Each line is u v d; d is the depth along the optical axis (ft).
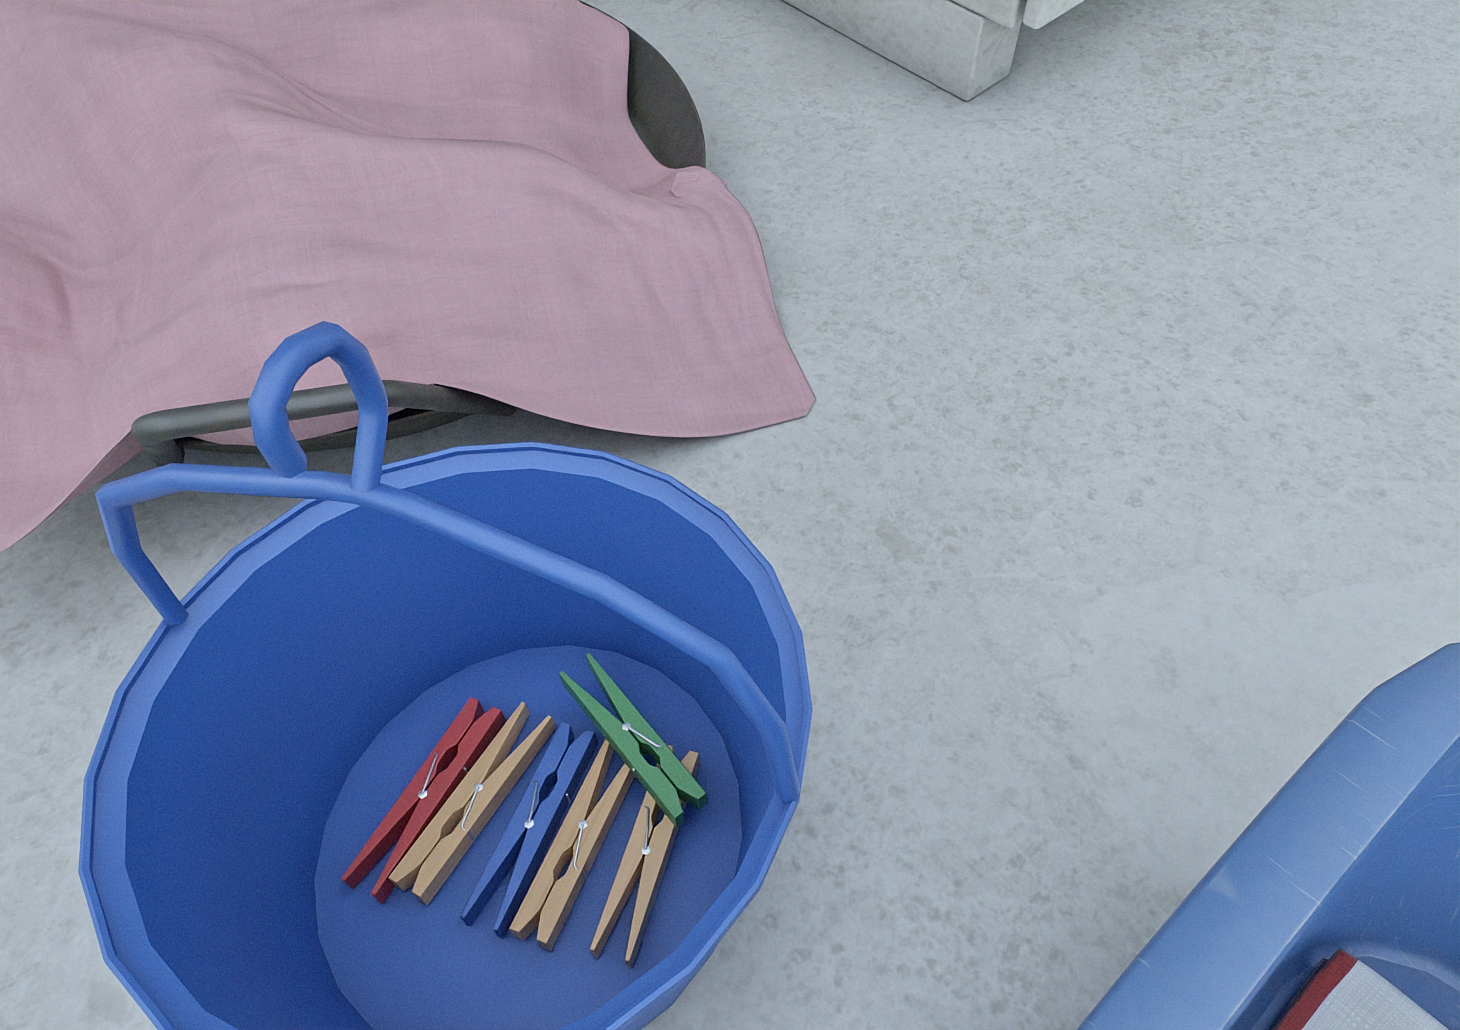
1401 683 0.850
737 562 1.047
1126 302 1.745
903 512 1.490
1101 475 1.525
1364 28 2.190
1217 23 2.229
